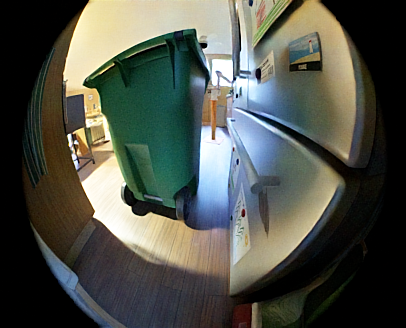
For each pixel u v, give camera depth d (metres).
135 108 0.543
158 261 0.552
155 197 0.890
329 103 0.060
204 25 1.513
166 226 0.808
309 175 0.102
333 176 0.062
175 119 0.574
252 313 0.142
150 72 0.455
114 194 1.039
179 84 0.476
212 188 1.228
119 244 0.582
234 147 0.795
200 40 2.019
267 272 0.140
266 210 0.218
